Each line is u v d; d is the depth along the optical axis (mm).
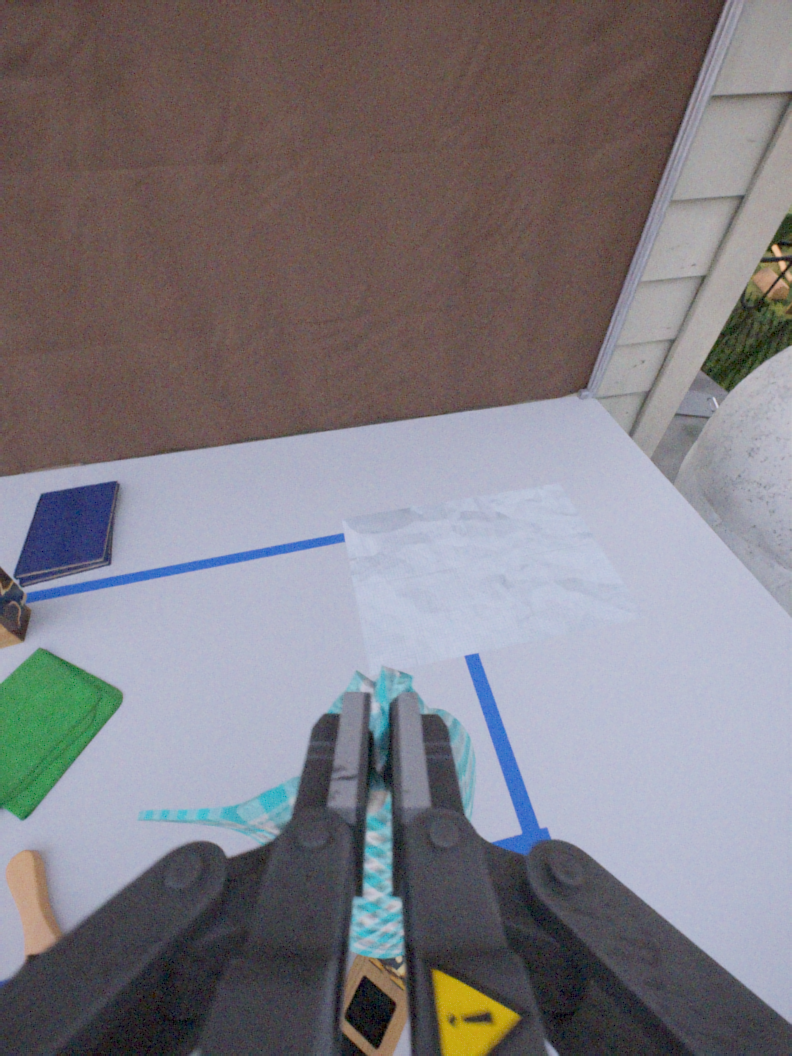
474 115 629
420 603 689
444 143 646
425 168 665
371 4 539
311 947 59
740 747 556
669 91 663
